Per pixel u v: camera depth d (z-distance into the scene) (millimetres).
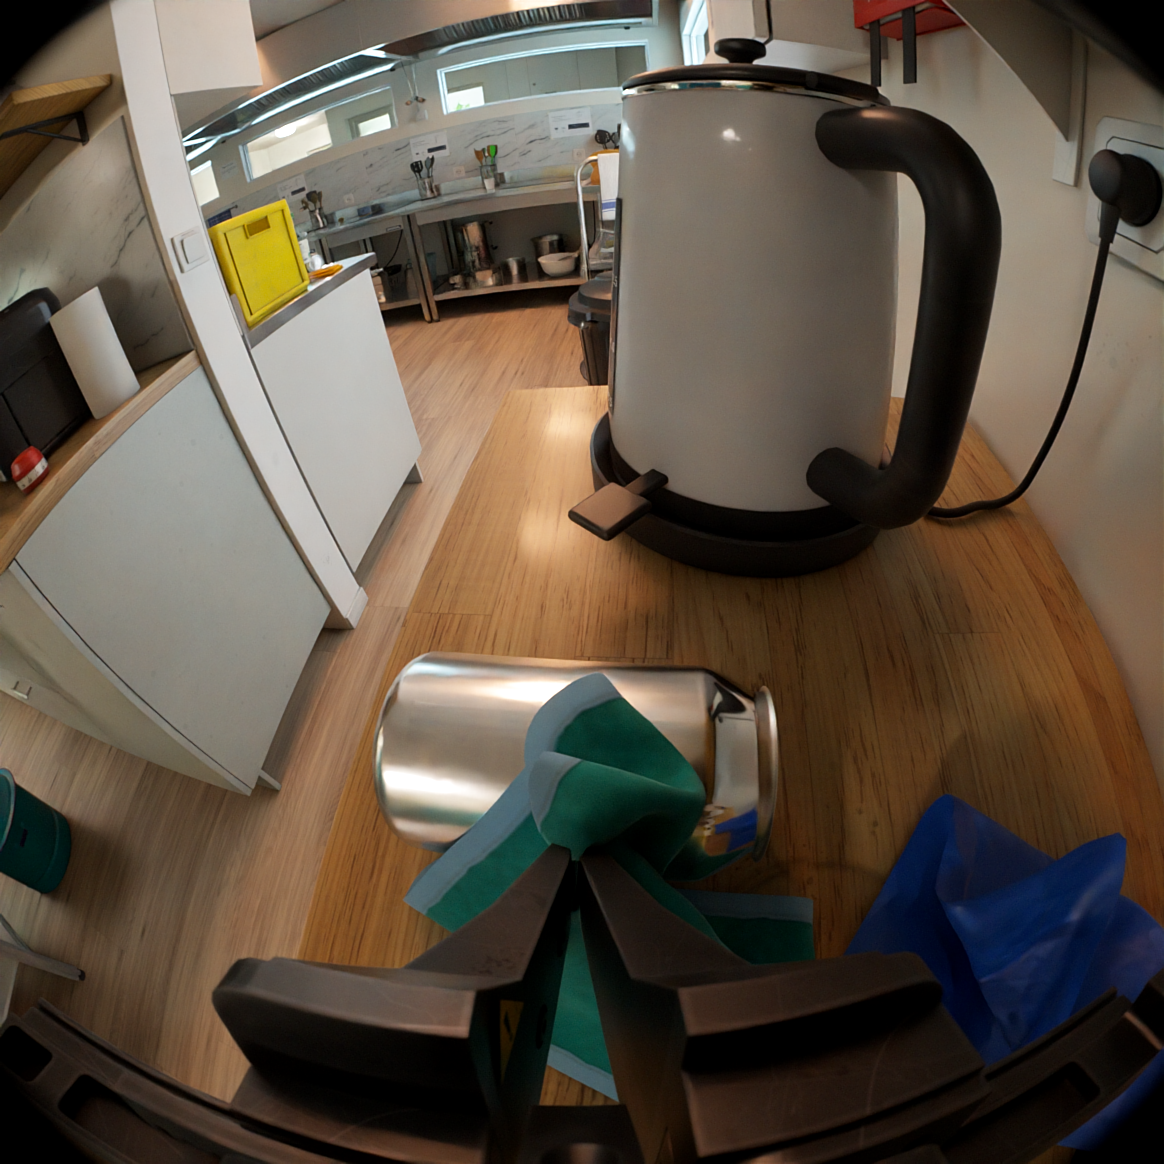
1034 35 95
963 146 82
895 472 158
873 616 225
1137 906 89
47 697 934
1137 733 152
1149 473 161
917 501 156
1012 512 264
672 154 149
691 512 247
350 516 1438
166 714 774
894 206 152
